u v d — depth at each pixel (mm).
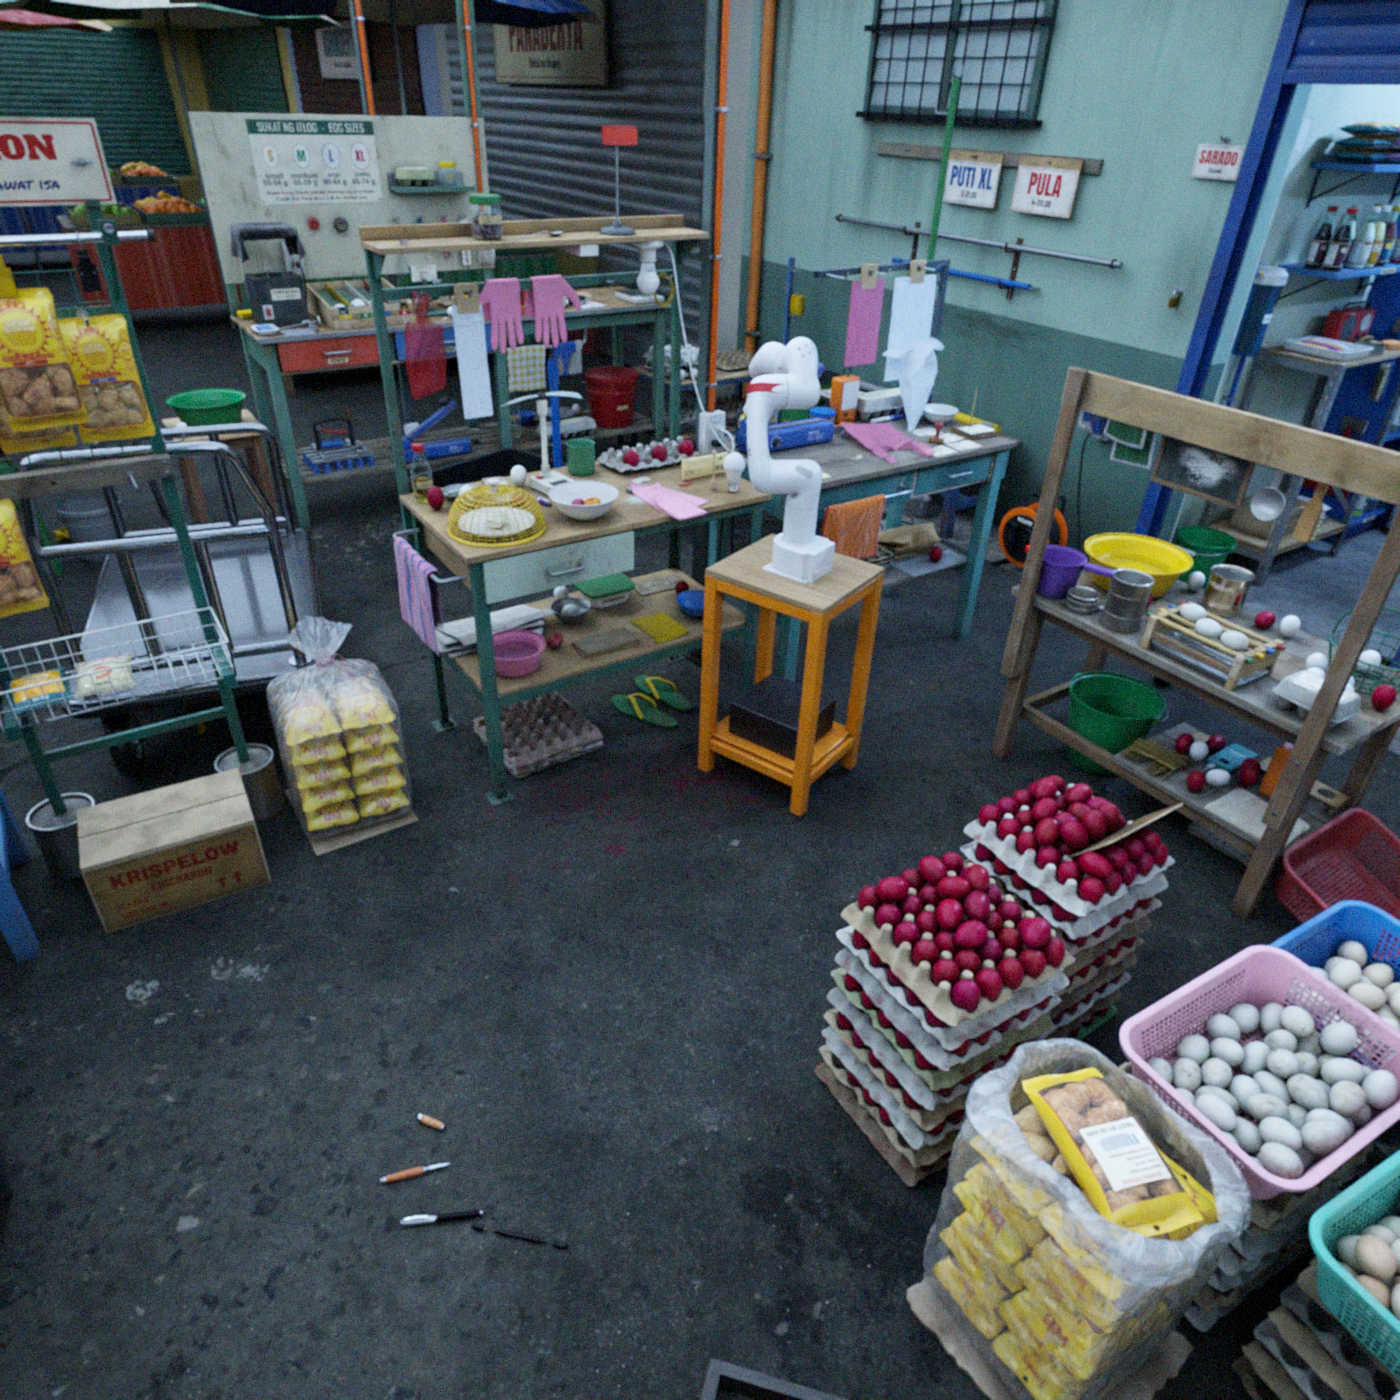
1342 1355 1317
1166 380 3646
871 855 2519
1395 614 3839
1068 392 2318
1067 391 2320
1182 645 2282
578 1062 1956
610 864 2460
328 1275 1592
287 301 3884
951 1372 1499
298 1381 1461
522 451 4240
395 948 2199
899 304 3143
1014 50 3776
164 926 2235
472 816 2605
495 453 4220
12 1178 1716
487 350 4264
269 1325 1526
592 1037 2009
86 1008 2032
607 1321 1546
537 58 6680
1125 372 3775
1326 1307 1286
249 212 3918
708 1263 1627
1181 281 3499
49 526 4179
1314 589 4018
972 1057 1636
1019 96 3816
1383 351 3730
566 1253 1634
